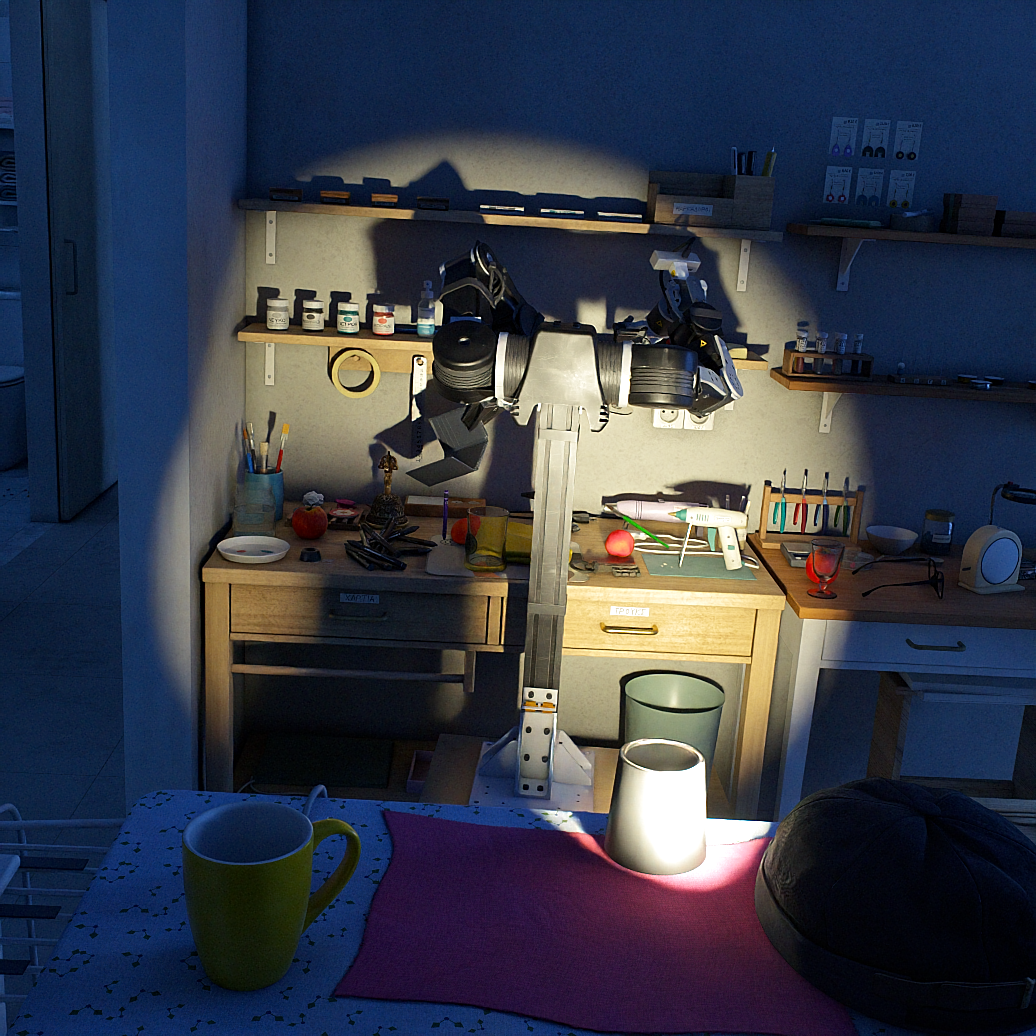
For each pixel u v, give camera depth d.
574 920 0.970
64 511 5.088
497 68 2.476
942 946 0.856
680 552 2.412
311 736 2.757
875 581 2.438
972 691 2.497
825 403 2.664
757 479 2.709
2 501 5.349
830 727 2.866
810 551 2.547
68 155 4.860
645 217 2.558
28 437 4.993
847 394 2.665
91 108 5.114
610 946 0.940
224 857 0.902
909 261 2.595
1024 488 2.584
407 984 0.880
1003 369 2.659
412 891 0.995
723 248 2.578
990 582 2.426
